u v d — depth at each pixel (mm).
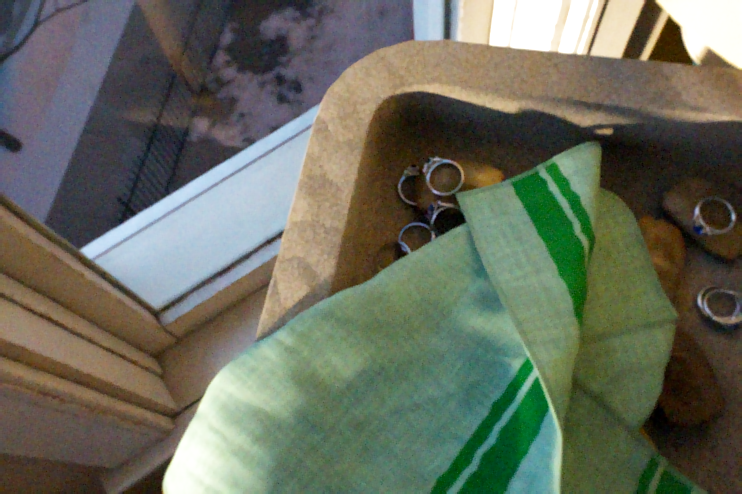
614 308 312
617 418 281
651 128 345
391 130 376
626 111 336
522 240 315
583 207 316
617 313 311
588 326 305
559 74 341
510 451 282
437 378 301
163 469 1157
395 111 362
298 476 277
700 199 342
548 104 343
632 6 722
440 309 311
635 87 334
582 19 678
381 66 353
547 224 316
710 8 283
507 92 341
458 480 283
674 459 309
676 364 313
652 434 314
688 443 311
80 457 830
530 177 345
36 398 635
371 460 288
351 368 294
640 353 296
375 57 356
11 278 650
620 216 331
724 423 313
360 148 335
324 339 293
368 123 341
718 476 304
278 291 310
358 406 292
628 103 331
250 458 277
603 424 279
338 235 318
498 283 298
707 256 344
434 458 288
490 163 376
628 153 368
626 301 316
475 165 358
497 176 356
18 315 628
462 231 331
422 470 286
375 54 356
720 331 329
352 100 347
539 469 268
